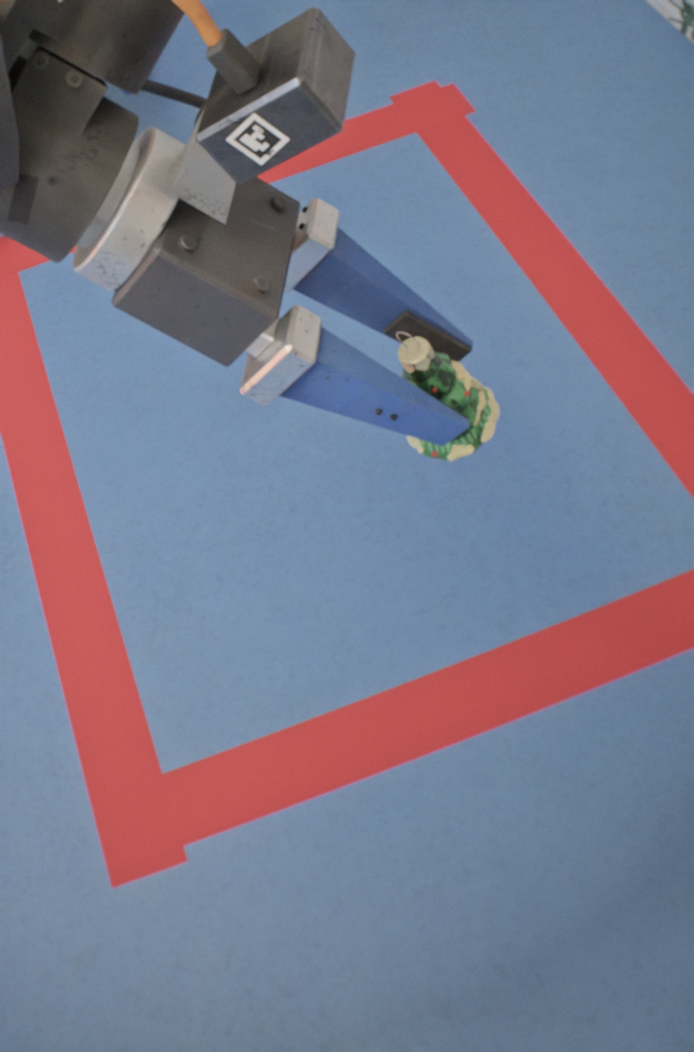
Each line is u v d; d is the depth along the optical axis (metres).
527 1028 0.518
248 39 1.058
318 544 0.708
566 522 0.683
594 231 0.825
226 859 0.598
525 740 0.606
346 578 0.689
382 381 0.435
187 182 0.407
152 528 0.740
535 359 0.764
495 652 0.640
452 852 0.577
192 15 0.364
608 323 0.770
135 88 0.412
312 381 0.432
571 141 0.889
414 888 0.569
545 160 0.881
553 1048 0.510
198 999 0.556
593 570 0.660
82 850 0.616
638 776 0.581
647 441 0.706
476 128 0.920
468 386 0.461
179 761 0.637
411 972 0.544
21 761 0.656
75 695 0.676
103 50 0.393
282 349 0.416
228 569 0.710
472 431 0.466
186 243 0.412
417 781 0.604
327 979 0.550
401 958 0.549
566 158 0.878
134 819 0.621
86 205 0.405
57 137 0.401
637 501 0.682
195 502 0.746
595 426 0.721
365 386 0.433
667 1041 0.502
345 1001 0.542
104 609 0.709
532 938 0.543
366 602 0.677
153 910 0.588
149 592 0.710
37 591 0.727
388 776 0.609
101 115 0.411
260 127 0.373
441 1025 0.526
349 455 0.745
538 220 0.843
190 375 0.815
